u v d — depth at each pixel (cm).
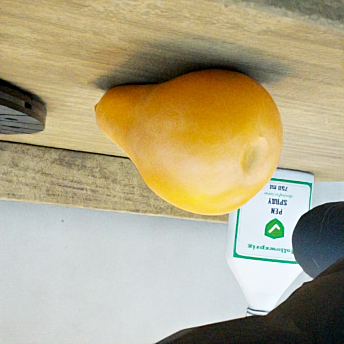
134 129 23.1
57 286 75.0
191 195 21.6
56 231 75.2
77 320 75.7
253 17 17.1
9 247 73.2
